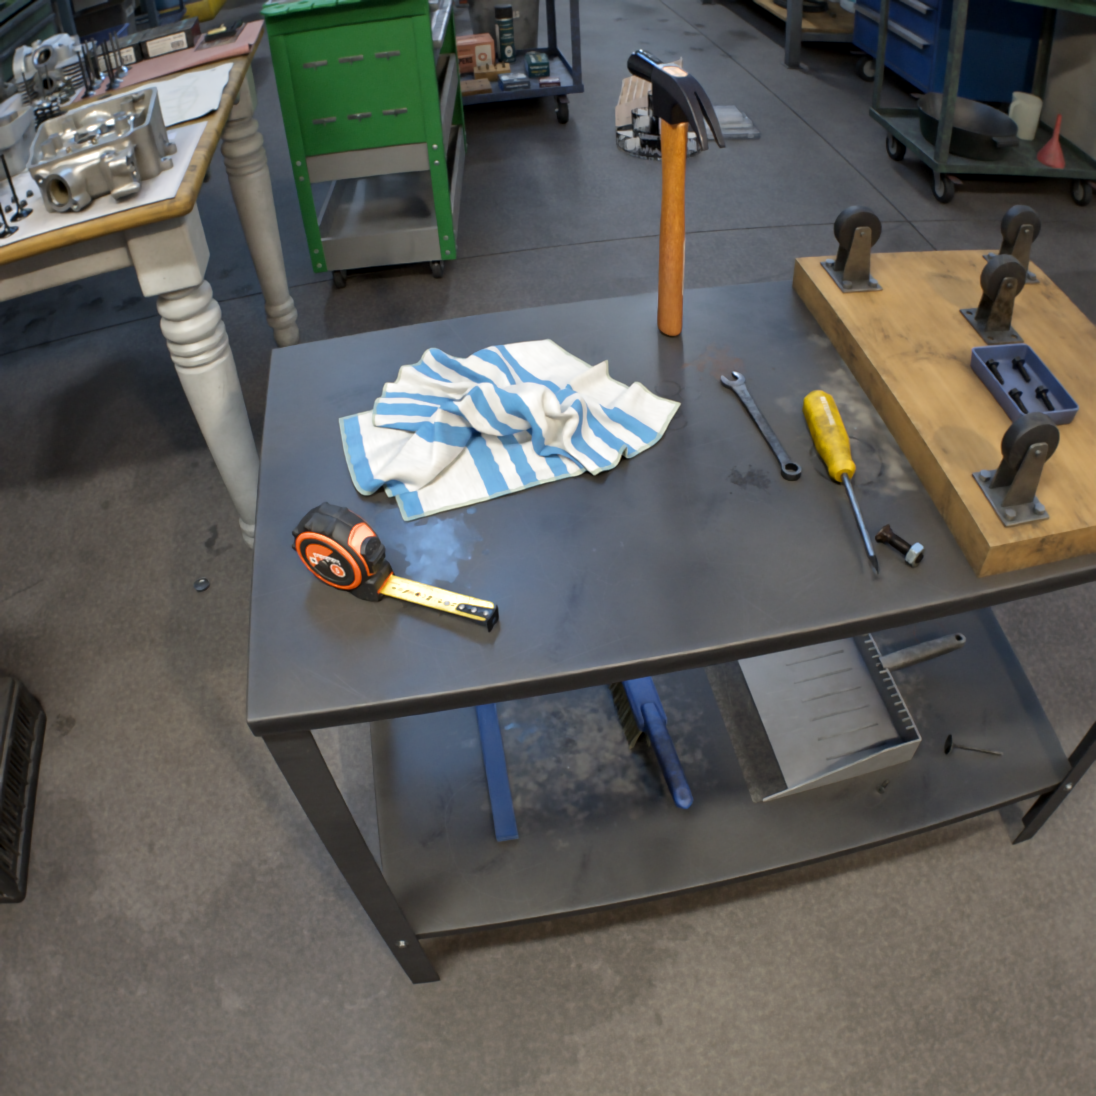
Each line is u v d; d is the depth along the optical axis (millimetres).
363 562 653
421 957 1022
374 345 907
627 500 741
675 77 689
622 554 702
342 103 1843
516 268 2250
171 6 4648
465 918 987
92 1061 1000
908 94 3184
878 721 1126
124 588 1592
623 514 730
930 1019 1009
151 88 1059
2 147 1096
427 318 2115
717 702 1167
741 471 757
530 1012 1069
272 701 625
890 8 2833
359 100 1841
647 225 2380
